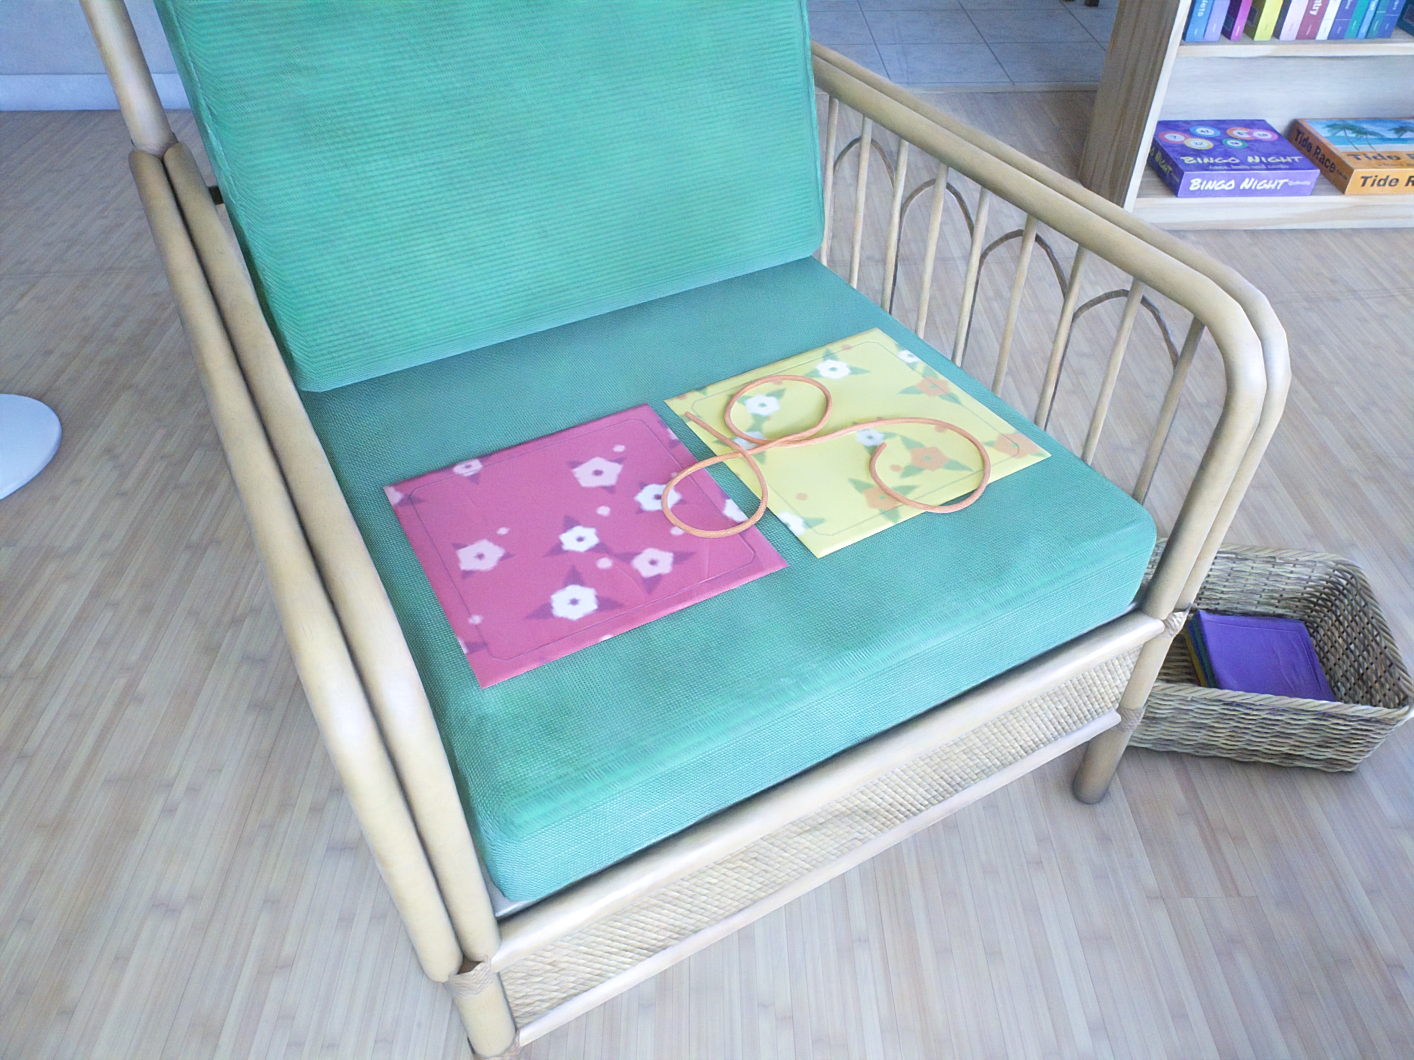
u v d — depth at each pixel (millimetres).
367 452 909
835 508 849
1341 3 1852
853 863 904
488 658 730
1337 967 988
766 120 1060
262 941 1011
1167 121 2223
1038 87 2749
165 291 1962
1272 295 1936
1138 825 1103
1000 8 3291
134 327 1865
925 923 1022
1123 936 1011
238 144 848
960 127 973
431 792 551
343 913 1032
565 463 895
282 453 616
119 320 1883
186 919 1028
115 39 872
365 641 521
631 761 677
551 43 935
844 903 1038
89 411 1672
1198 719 1112
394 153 906
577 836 681
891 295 1159
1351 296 1933
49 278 2001
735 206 1077
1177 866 1067
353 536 564
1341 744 1110
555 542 820
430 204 935
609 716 694
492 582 787
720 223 1076
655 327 1064
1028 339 1825
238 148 849
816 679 729
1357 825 1102
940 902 1038
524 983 752
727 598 775
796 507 850
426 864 600
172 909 1036
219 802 1128
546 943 713
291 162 871
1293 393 1698
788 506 851
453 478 880
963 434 918
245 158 854
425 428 935
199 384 1729
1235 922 1022
